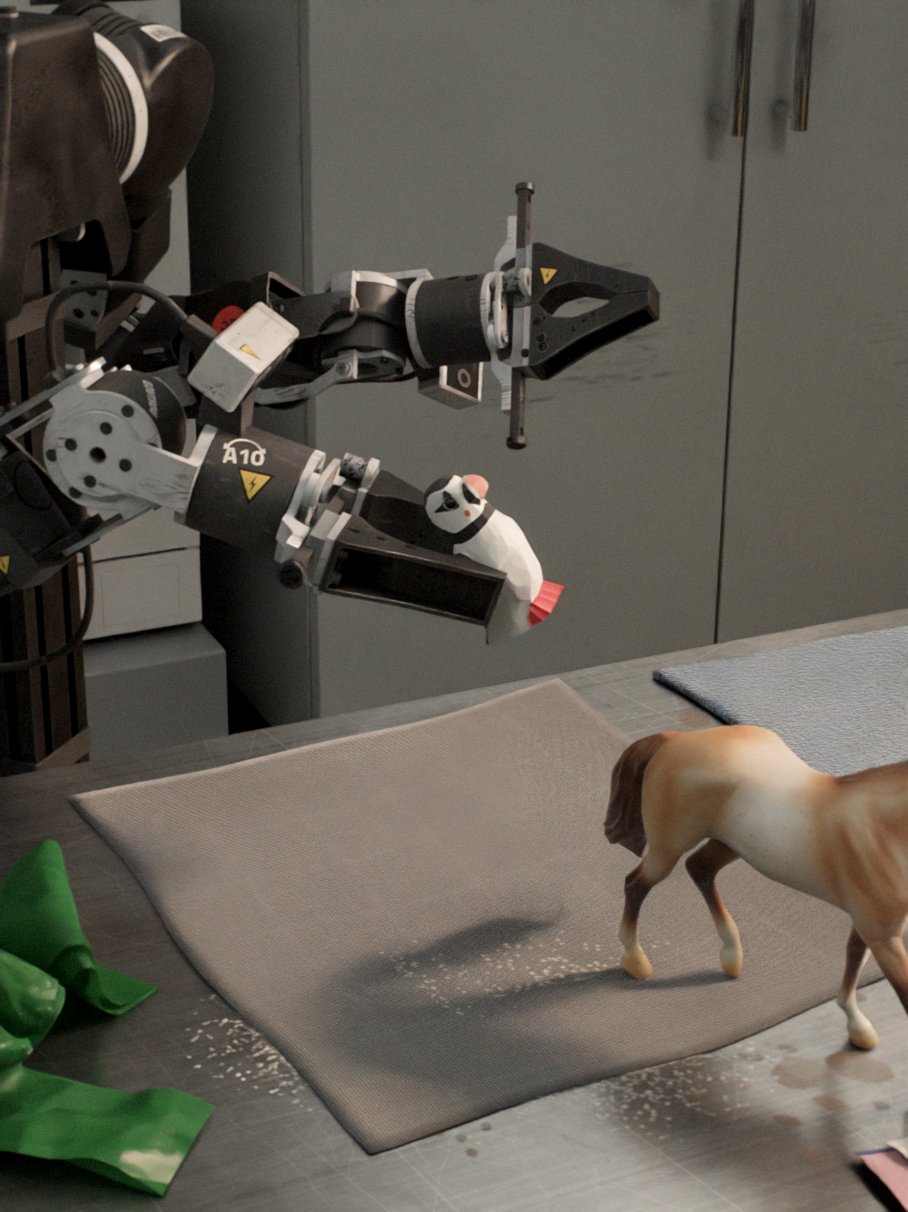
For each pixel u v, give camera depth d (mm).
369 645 2854
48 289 1303
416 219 2670
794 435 3030
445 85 2625
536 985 986
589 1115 898
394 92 2601
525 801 1148
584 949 1015
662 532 2992
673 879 1075
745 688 1271
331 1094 907
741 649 1336
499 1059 931
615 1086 917
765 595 3107
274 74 2643
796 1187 857
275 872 1076
